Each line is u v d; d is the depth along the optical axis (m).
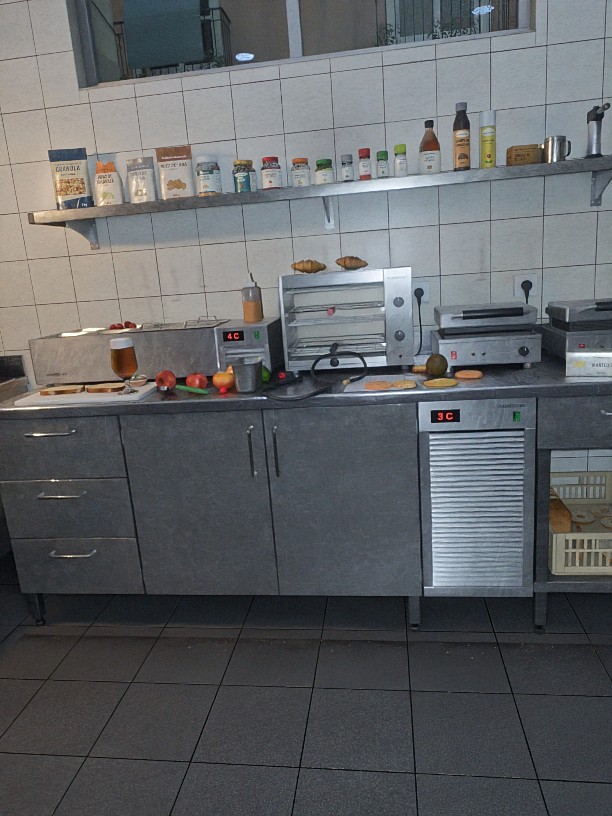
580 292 2.350
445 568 1.980
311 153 2.359
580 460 2.512
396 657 1.946
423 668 1.884
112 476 2.055
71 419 2.023
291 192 2.136
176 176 2.315
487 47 2.188
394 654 1.961
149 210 2.220
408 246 2.395
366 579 2.020
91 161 2.483
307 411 1.903
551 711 1.669
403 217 2.371
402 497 1.931
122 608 2.362
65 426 2.033
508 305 2.105
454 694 1.762
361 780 1.495
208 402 1.928
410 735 1.623
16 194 2.560
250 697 1.815
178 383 2.251
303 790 1.479
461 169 2.118
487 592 1.972
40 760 1.636
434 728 1.641
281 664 1.955
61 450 2.057
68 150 2.370
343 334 2.429
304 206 2.412
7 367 2.744
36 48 2.402
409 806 1.414
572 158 2.239
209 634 2.148
